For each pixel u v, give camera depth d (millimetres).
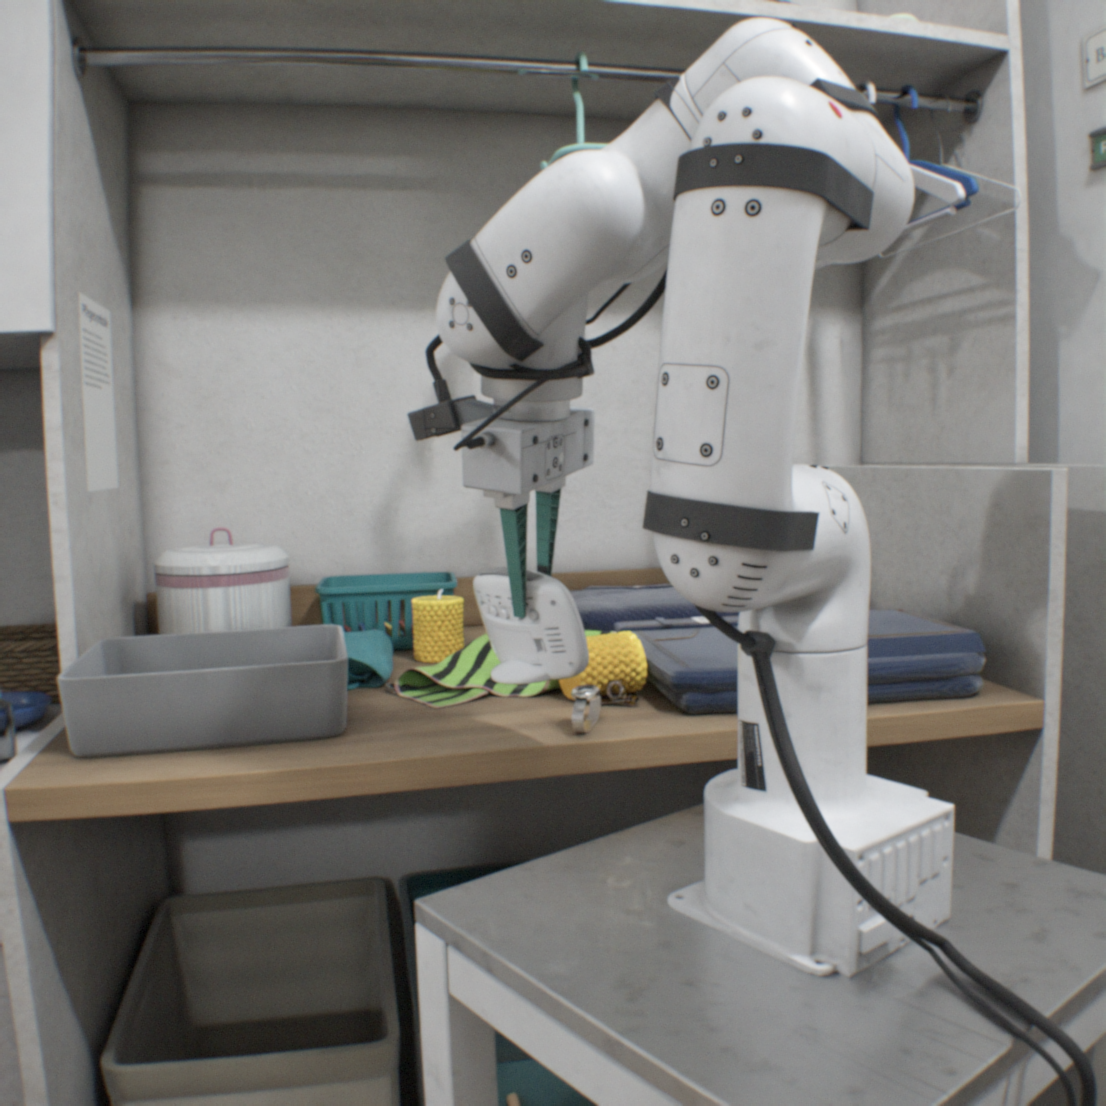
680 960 575
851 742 597
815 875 558
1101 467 1061
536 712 941
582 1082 530
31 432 1292
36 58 900
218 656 1015
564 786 1509
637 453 1487
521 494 706
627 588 1387
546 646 790
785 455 492
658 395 522
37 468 1298
